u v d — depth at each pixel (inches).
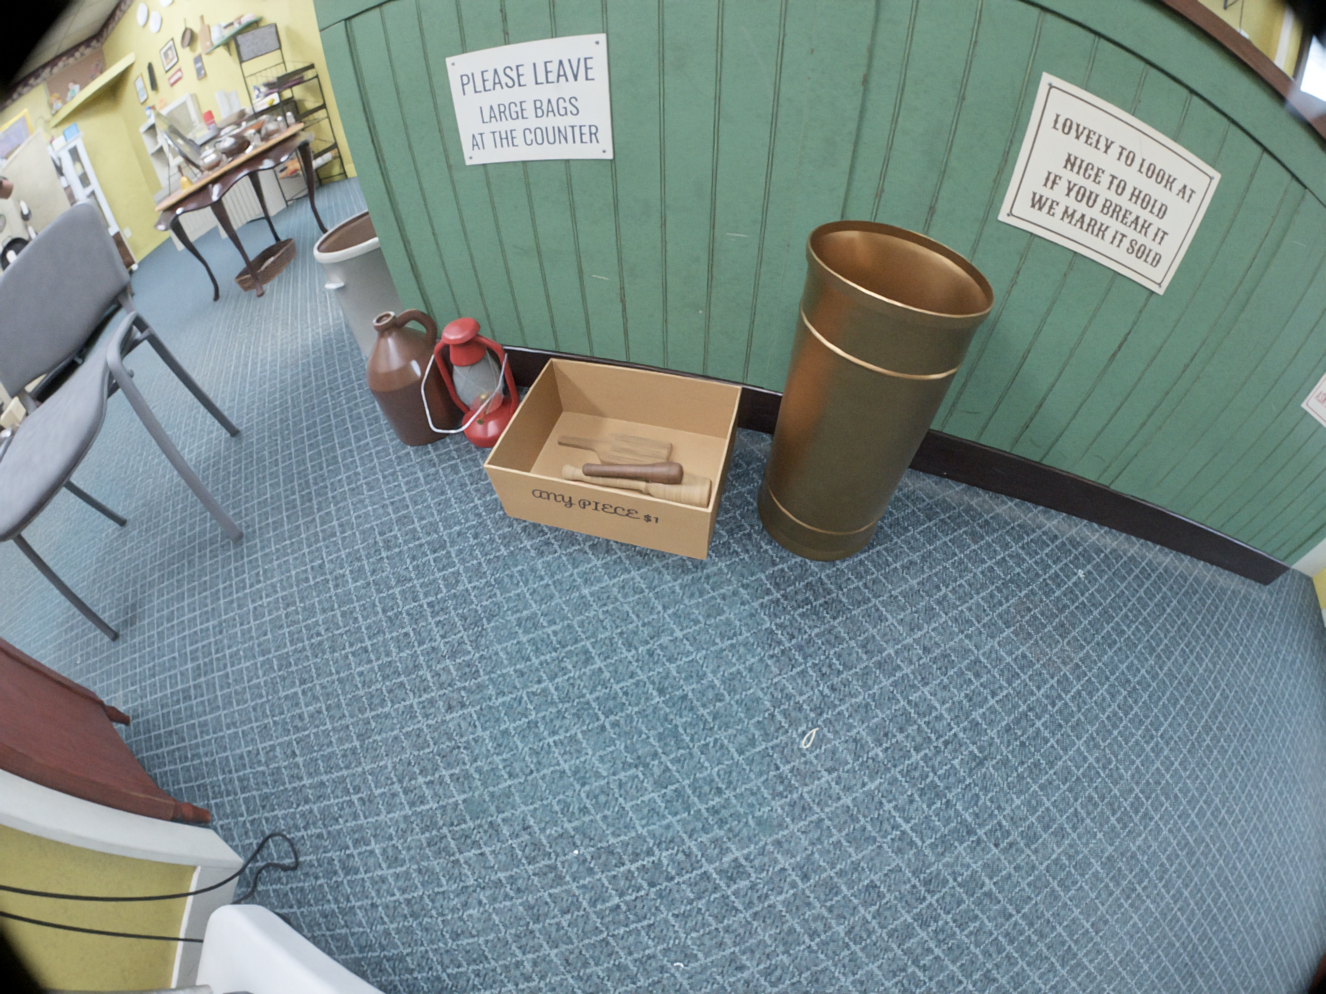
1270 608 26.78
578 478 34.21
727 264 27.34
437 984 16.49
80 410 16.26
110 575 29.07
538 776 23.98
